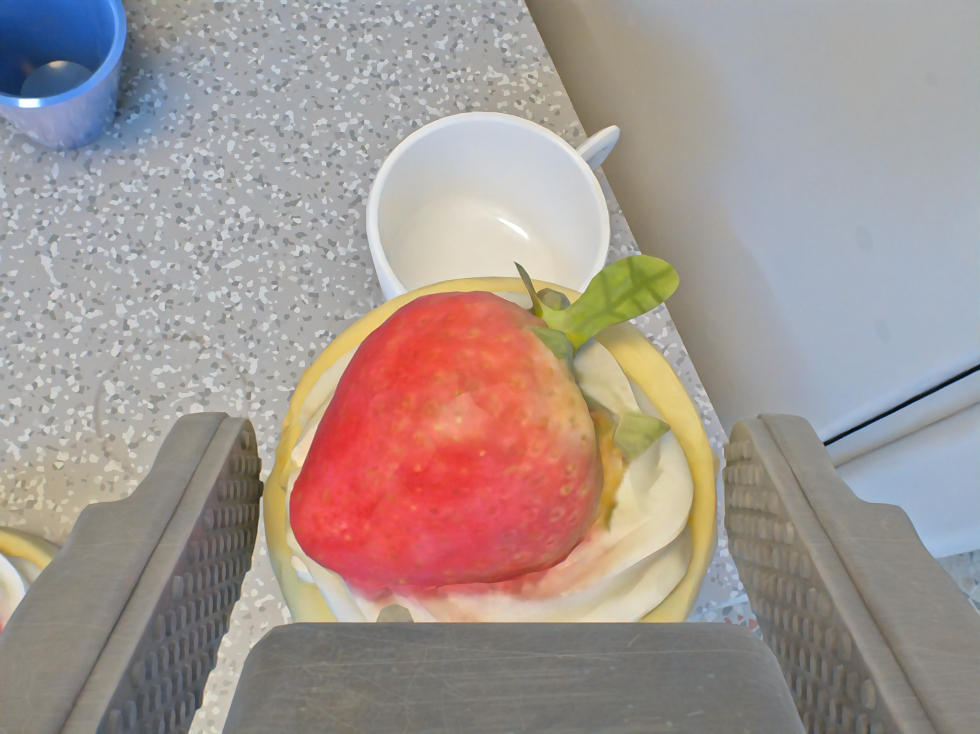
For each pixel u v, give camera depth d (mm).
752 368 564
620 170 633
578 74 642
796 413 537
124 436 421
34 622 127
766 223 504
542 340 165
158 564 139
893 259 426
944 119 374
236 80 468
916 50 375
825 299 479
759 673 66
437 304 168
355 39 481
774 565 158
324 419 169
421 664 66
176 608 140
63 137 434
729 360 585
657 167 587
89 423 421
